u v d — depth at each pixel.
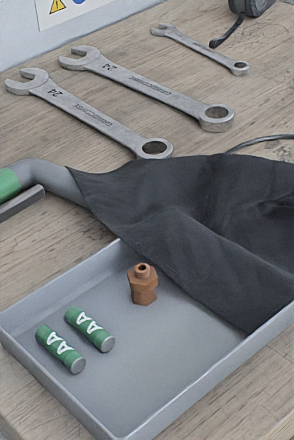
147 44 1.020
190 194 0.737
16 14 0.983
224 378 0.572
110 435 0.509
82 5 1.048
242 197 0.690
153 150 0.819
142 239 0.658
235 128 0.847
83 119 0.865
